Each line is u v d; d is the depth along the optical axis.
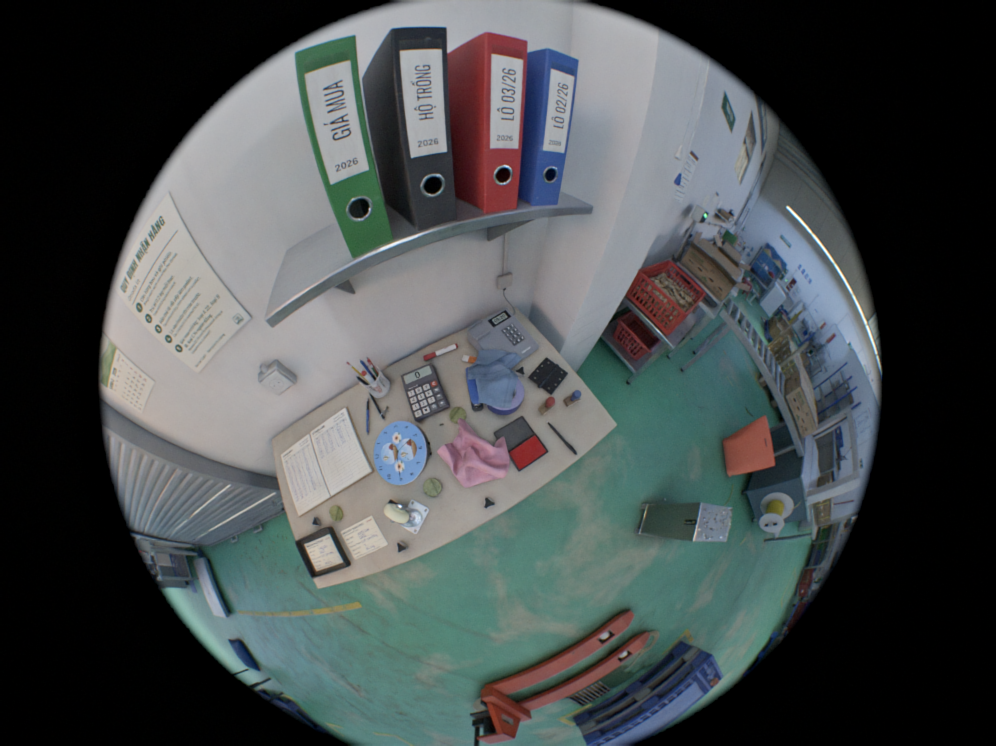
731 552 0.770
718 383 1.621
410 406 0.697
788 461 0.597
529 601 0.900
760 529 0.753
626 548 1.027
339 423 0.665
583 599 0.876
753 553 0.640
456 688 0.454
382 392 0.712
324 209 0.282
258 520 0.902
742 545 0.758
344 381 0.719
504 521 1.167
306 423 0.668
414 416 0.681
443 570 1.004
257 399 0.481
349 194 0.156
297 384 0.576
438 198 0.223
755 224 2.650
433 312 0.732
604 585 0.912
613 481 1.261
